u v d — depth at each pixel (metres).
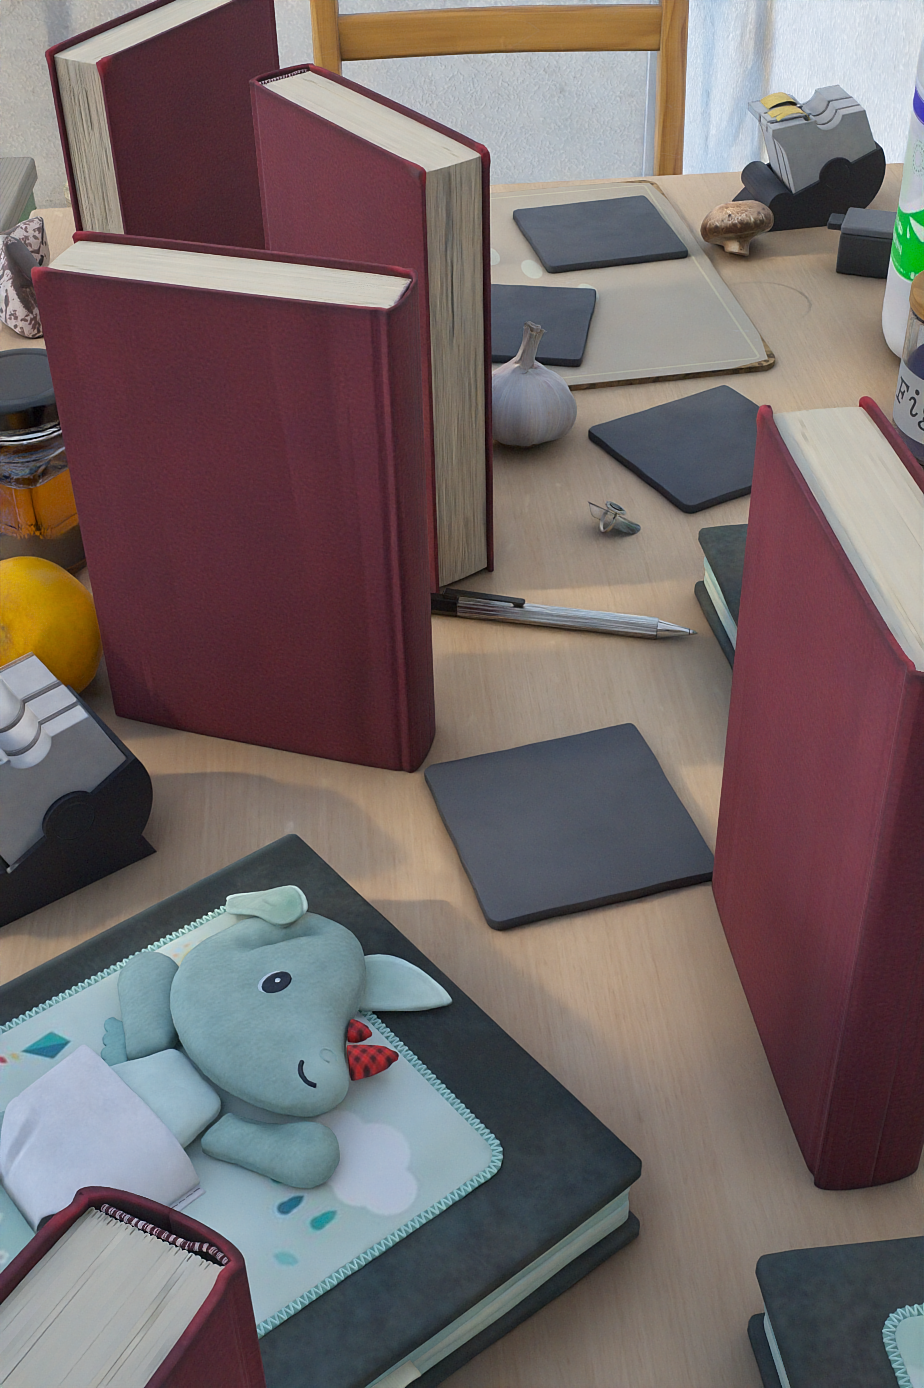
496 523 0.908
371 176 0.749
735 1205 0.573
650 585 0.859
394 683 0.720
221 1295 0.303
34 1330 0.302
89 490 0.707
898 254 0.999
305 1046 0.550
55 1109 0.535
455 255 0.754
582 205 1.215
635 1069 0.619
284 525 0.685
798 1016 0.573
